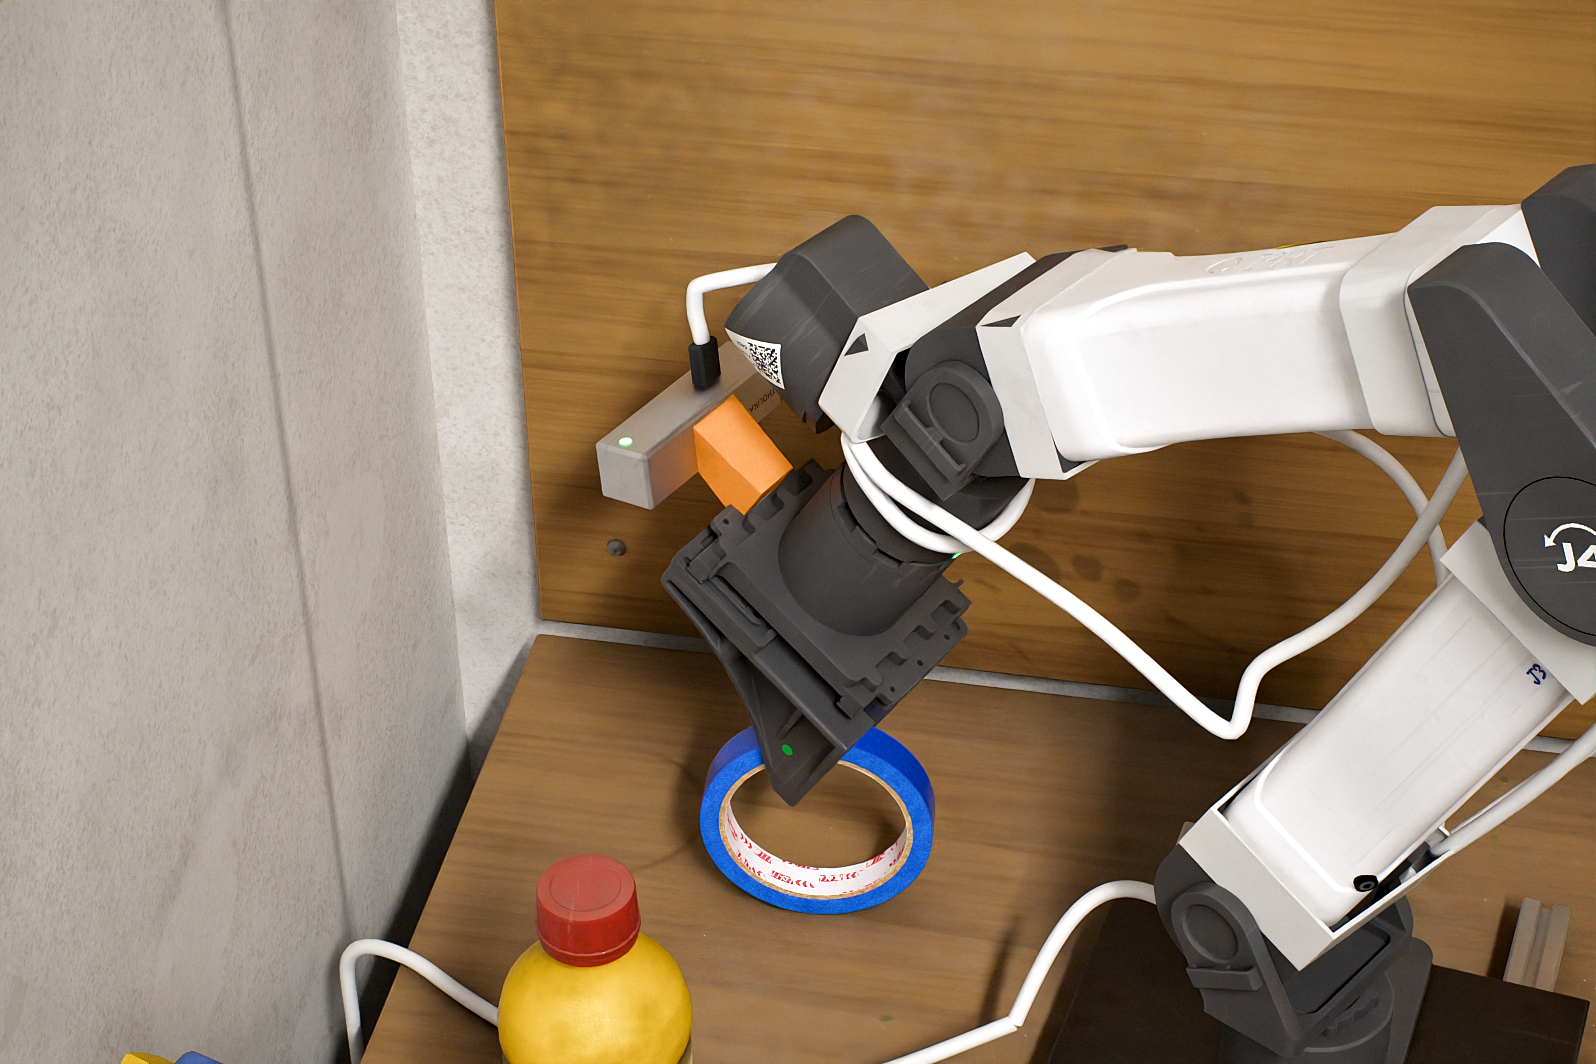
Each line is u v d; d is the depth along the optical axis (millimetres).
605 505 1486
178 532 1184
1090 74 1303
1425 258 982
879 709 1327
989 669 1500
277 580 1302
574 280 1413
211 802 1252
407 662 1501
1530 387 940
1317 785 1114
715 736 1469
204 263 1180
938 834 1415
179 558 1188
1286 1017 1163
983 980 1344
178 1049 1246
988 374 1118
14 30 994
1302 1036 1168
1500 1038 1279
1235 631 1459
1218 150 1312
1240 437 1395
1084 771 1447
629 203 1383
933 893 1386
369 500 1414
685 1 1319
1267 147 1307
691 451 1261
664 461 1247
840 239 1190
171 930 1223
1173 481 1416
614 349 1431
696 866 1401
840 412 1177
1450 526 1402
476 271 1449
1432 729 1065
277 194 1251
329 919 1423
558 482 1483
